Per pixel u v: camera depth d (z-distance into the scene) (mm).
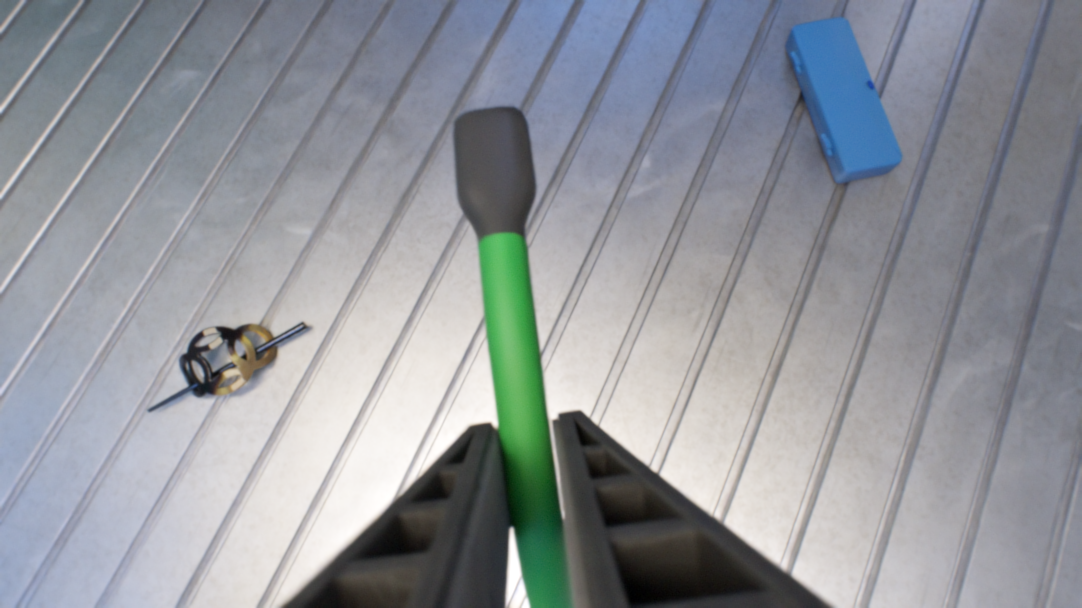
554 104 633
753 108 622
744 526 520
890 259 587
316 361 581
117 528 542
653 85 634
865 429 536
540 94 636
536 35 655
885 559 509
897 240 592
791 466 531
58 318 604
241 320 587
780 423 541
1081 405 534
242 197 621
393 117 637
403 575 50
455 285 587
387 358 572
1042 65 620
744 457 542
